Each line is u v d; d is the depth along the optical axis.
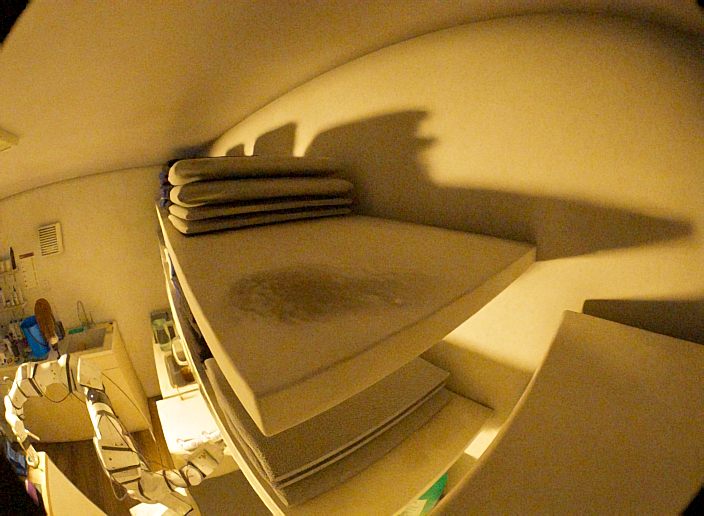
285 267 0.196
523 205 0.291
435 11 0.260
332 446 0.234
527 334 0.304
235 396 0.288
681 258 0.140
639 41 0.112
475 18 0.259
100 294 1.579
